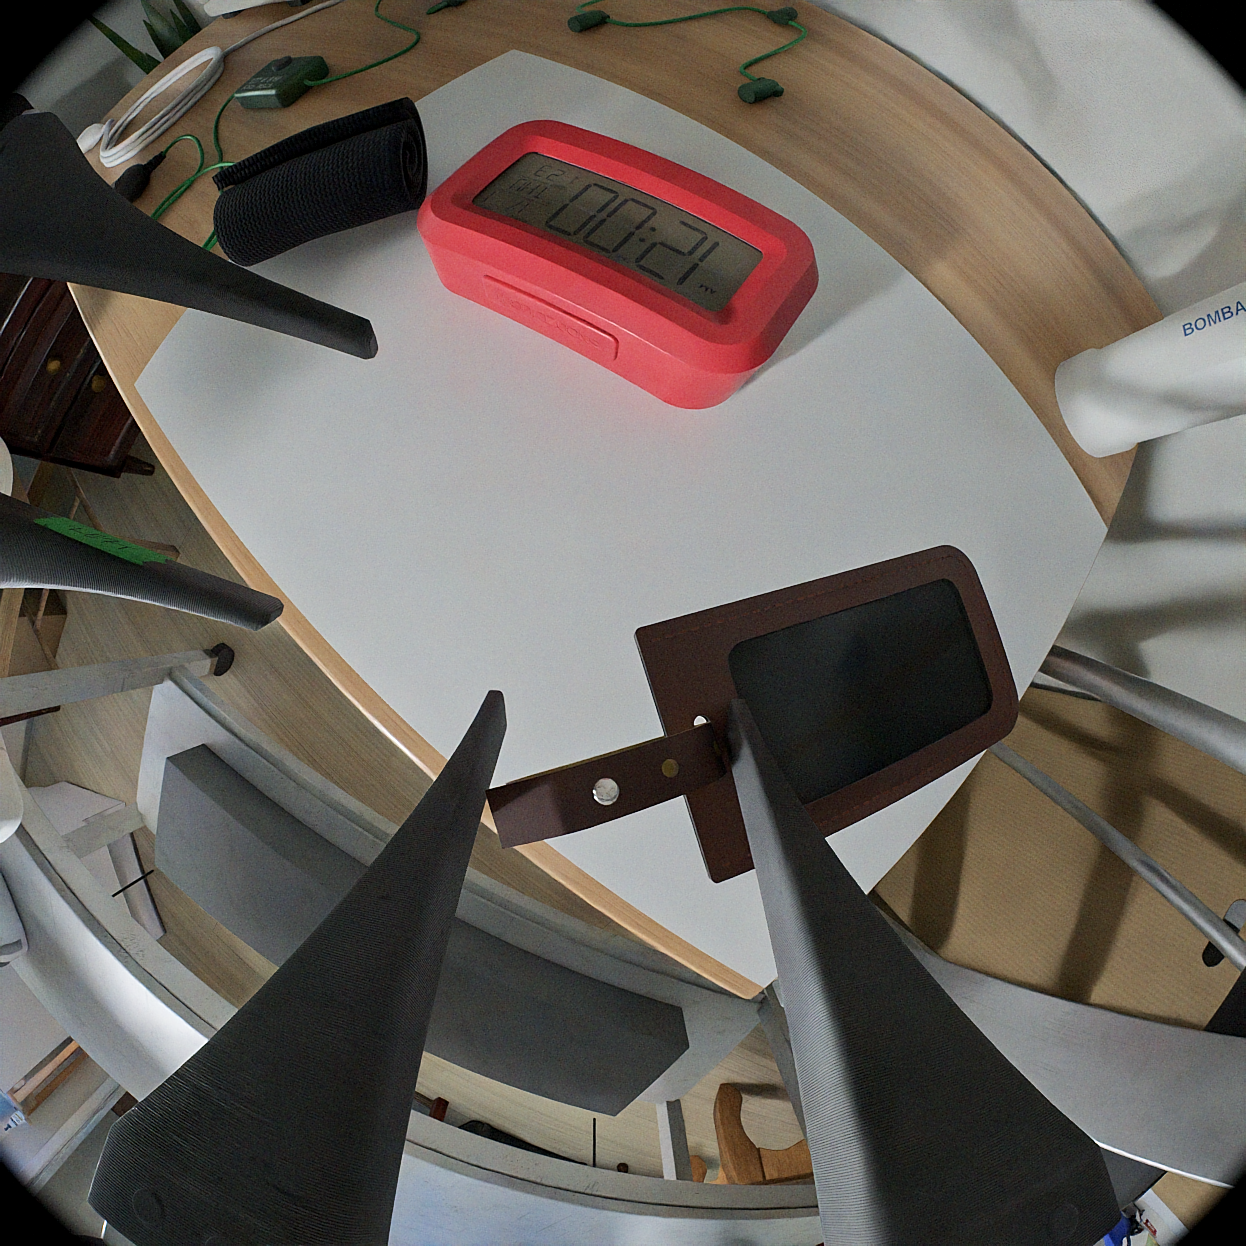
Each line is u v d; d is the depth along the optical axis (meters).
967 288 0.159
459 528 0.156
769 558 0.161
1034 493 0.165
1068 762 0.593
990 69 0.123
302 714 0.864
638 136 0.148
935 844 0.747
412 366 0.151
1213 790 0.311
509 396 0.154
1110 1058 0.066
